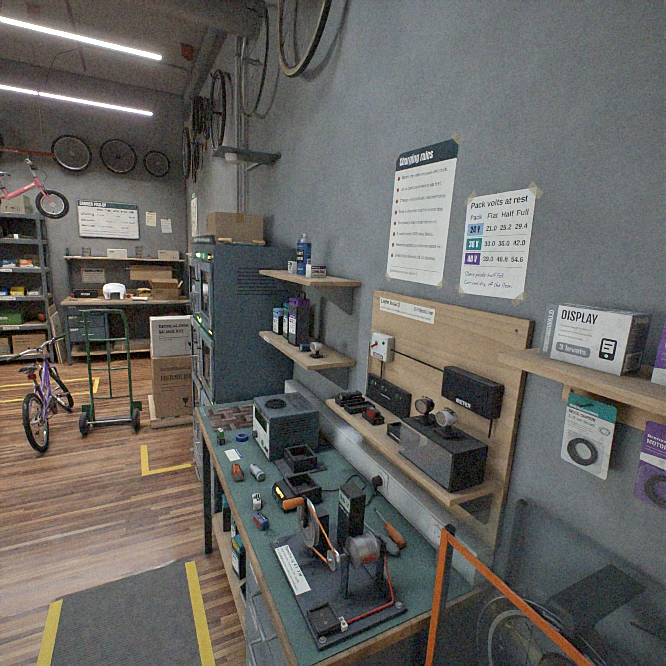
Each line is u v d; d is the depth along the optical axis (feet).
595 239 2.592
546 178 2.873
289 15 7.016
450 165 3.712
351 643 2.872
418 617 3.115
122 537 7.776
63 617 6.067
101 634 5.834
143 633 5.879
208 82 13.896
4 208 16.706
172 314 20.615
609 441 2.384
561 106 2.747
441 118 3.791
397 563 3.636
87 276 19.606
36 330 18.913
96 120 18.484
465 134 3.534
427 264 4.075
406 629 3.035
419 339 4.148
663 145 2.237
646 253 2.339
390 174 4.573
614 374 2.108
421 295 4.192
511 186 3.138
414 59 4.094
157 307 21.366
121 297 19.023
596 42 2.523
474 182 3.471
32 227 18.244
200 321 8.363
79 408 13.601
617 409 2.478
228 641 5.830
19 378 16.192
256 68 8.315
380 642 2.928
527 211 3.019
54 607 6.231
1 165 17.312
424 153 4.027
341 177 5.623
